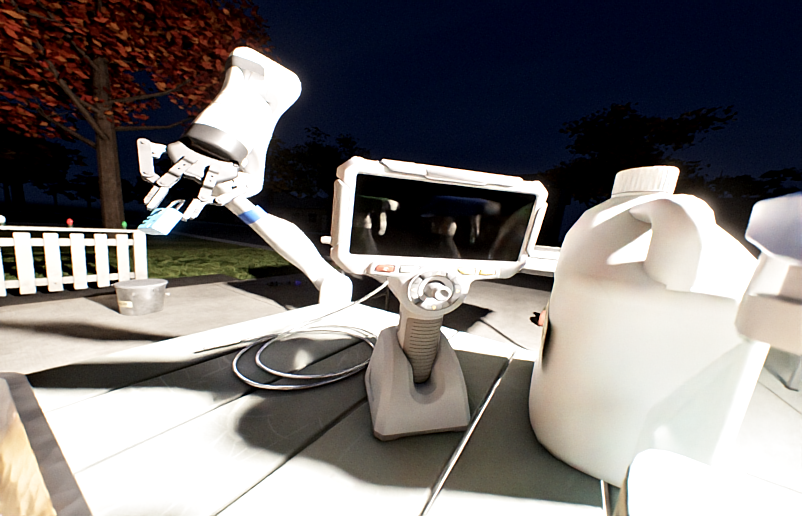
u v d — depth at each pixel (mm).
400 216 192
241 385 254
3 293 1736
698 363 149
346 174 174
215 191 607
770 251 90
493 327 1903
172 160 345
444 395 215
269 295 2303
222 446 185
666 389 157
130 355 293
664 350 155
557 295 213
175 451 179
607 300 167
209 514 144
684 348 151
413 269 204
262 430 202
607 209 248
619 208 243
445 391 216
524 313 2319
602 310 170
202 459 174
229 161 384
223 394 240
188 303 1943
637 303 158
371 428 212
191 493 152
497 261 222
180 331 1470
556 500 164
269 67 411
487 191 200
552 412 196
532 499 163
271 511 146
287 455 183
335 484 164
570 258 207
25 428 151
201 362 293
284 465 174
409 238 199
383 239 195
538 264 861
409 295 208
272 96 434
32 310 1610
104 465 165
